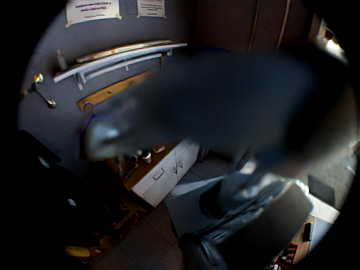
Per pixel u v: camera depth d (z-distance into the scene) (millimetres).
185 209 494
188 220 456
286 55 77
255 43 739
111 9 390
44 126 376
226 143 98
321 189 1195
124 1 409
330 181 1259
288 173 117
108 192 942
